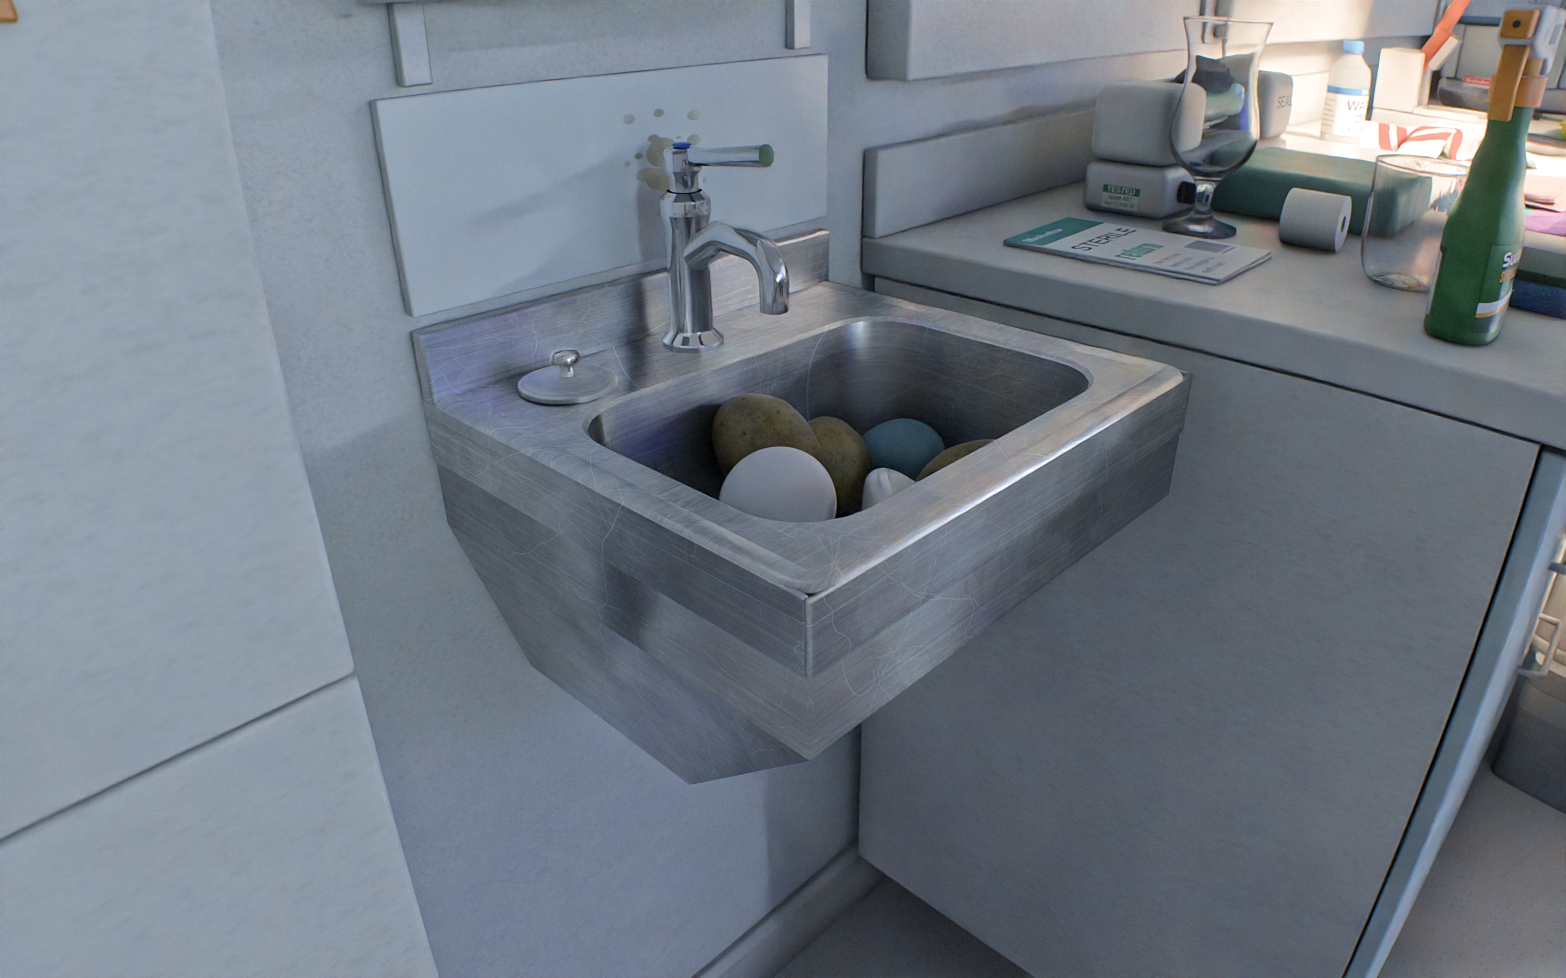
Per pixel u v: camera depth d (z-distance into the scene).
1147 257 0.865
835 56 0.872
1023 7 0.960
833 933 1.332
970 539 0.558
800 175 0.869
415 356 0.679
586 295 0.743
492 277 0.688
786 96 0.830
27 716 0.291
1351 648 0.765
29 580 0.281
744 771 0.601
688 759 0.673
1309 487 0.748
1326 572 0.760
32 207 0.254
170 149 0.276
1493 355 0.669
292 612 0.348
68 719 0.301
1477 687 0.705
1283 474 0.759
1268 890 0.889
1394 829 0.783
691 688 0.575
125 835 0.325
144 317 0.285
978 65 0.938
